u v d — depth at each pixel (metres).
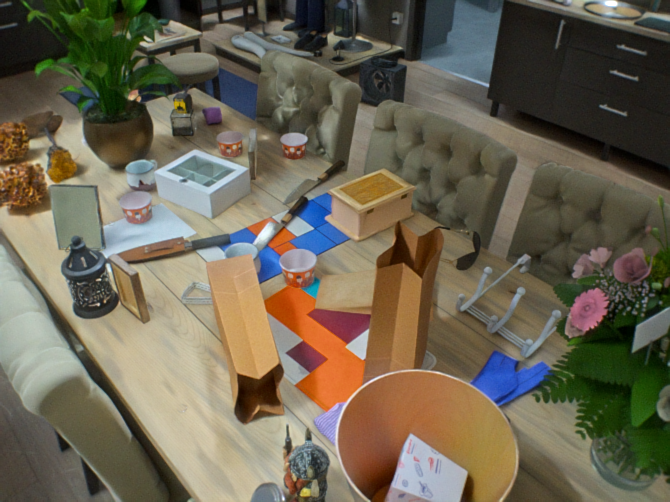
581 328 0.828
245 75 4.756
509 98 3.923
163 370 1.259
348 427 0.877
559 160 3.641
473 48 5.367
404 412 0.953
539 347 1.323
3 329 1.053
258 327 1.161
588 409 0.850
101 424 1.092
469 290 1.480
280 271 1.530
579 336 0.887
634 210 1.413
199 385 1.228
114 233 1.664
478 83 4.665
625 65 3.251
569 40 3.441
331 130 2.081
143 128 1.881
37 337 1.032
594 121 3.529
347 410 0.869
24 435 2.001
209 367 1.268
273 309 1.415
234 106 4.239
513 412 1.178
